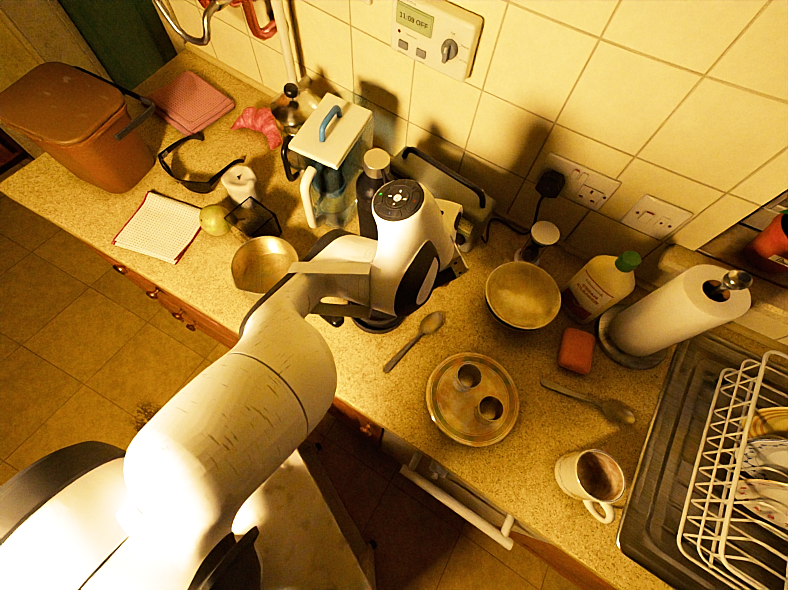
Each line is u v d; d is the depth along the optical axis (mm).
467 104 856
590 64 684
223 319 904
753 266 847
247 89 1178
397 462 1654
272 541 910
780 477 788
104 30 1816
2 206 2025
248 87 1181
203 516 312
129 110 1120
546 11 661
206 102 1127
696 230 818
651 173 772
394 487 1619
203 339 1816
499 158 919
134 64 1898
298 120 909
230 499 322
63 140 844
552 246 1024
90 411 1683
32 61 1898
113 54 1932
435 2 718
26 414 1672
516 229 1039
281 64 1067
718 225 789
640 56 644
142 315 1847
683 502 814
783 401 903
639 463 829
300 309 523
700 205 775
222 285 936
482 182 1002
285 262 964
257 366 359
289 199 1040
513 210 1021
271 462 346
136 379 1737
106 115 878
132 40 1756
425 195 533
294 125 911
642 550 773
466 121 889
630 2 604
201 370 1762
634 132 731
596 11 630
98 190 1018
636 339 853
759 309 827
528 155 873
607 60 669
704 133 682
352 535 1359
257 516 926
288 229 1005
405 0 728
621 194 835
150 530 321
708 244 864
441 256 637
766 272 843
